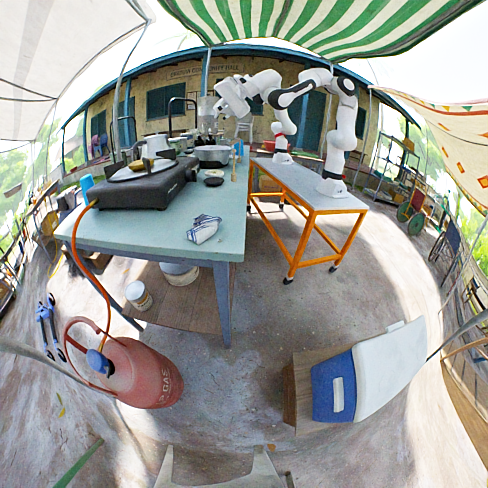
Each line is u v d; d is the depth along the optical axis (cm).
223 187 48.3
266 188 233.2
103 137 409.6
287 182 96.0
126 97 220.9
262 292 105.0
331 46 54.7
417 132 567.7
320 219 186.8
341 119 59.3
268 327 85.8
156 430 23.1
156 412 37.5
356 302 97.6
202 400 50.8
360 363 23.1
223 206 38.5
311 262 100.9
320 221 183.0
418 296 91.6
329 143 74.0
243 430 37.2
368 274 118.9
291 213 192.2
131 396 21.5
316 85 47.7
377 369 19.7
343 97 51.3
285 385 56.2
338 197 83.5
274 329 84.8
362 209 81.2
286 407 45.6
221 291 36.4
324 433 24.0
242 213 36.4
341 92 48.6
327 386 30.9
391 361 19.7
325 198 81.7
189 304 67.7
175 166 41.0
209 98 119.9
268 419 43.2
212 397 52.9
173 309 64.8
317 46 75.5
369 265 127.8
